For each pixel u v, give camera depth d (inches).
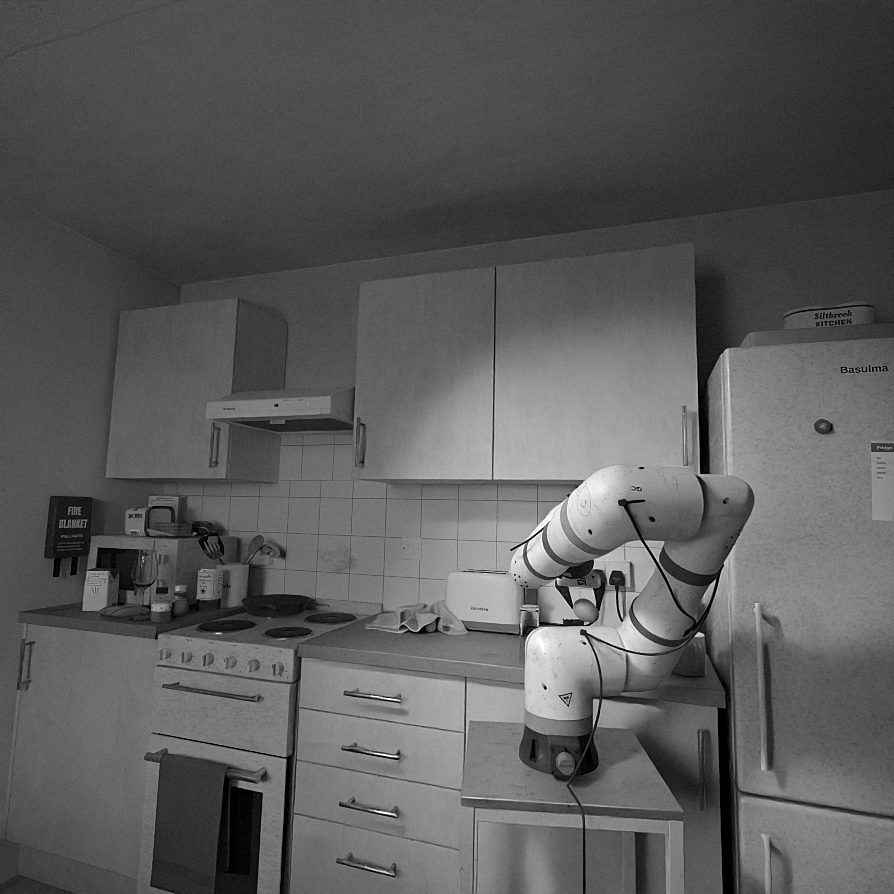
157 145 65.15
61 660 75.26
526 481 72.84
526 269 70.87
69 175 71.53
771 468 49.63
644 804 37.19
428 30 48.71
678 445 62.81
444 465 71.41
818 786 45.94
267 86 55.62
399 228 83.00
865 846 44.52
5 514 76.16
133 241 89.07
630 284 66.52
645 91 55.12
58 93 57.24
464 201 75.38
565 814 37.07
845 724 45.83
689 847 49.62
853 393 48.28
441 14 47.11
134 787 69.18
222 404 76.97
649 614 41.79
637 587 74.33
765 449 49.95
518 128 60.84
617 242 80.59
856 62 51.04
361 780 59.97
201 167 69.18
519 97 56.30
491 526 81.54
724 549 37.25
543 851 53.41
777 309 72.94
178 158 67.50
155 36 50.00
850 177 68.13
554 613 77.34
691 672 53.37
